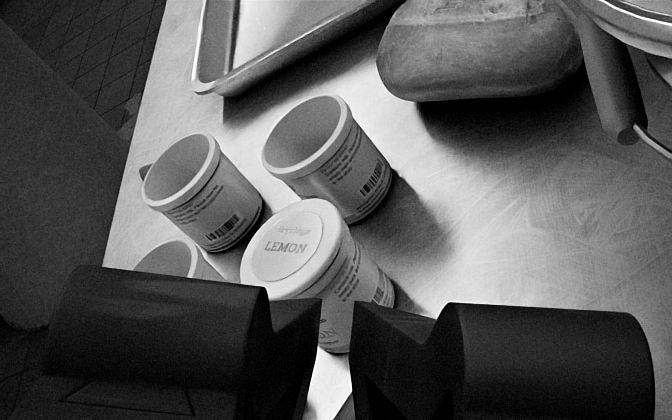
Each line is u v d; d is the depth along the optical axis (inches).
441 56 25.65
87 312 3.97
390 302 24.65
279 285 23.12
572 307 21.74
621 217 22.48
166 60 40.56
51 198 94.58
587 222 22.97
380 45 27.62
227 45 37.86
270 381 4.75
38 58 98.38
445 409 4.33
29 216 93.80
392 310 6.37
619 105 16.75
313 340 6.60
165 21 43.03
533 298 22.52
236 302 4.05
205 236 29.73
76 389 3.79
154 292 4.06
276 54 33.41
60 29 152.27
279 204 30.13
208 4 38.65
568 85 26.17
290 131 28.10
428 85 26.42
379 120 29.89
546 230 23.55
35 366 98.32
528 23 24.97
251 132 33.48
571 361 3.98
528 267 23.17
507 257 23.73
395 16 27.30
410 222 26.40
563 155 24.72
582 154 24.37
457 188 26.18
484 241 24.48
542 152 25.21
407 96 27.66
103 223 98.51
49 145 94.21
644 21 14.01
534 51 24.94
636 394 3.94
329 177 26.41
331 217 23.59
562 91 26.16
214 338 3.94
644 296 20.81
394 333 5.41
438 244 25.31
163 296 4.05
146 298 4.03
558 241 23.13
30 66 95.07
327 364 24.92
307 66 34.05
